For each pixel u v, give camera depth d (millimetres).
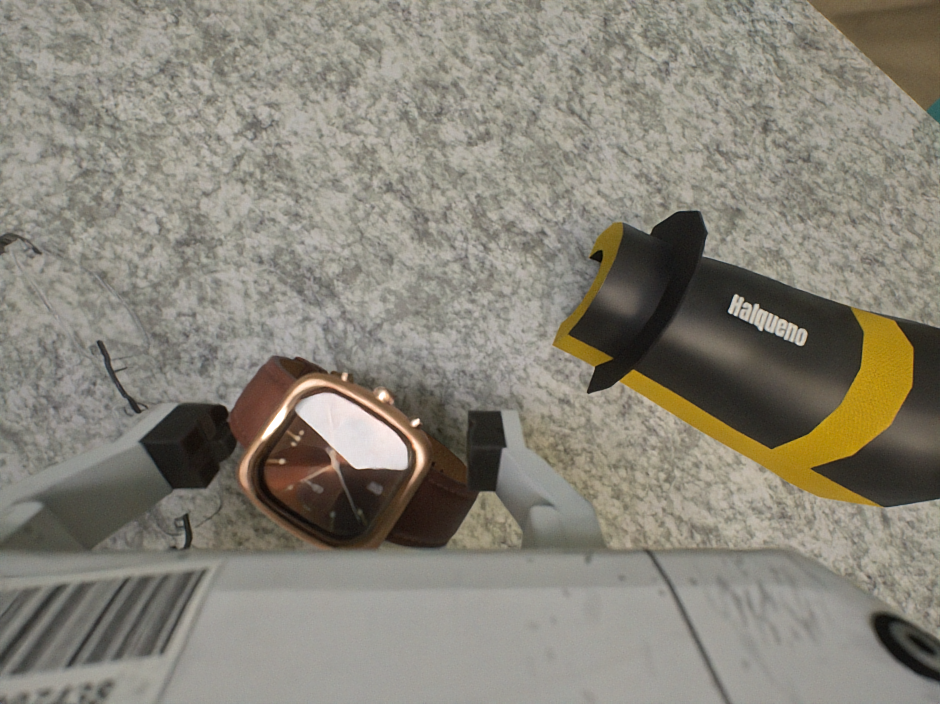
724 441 161
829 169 180
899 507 168
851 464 133
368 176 163
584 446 160
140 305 152
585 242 168
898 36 175
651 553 56
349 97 166
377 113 166
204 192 157
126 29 161
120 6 162
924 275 179
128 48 160
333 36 168
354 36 168
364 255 160
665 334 131
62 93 157
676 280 122
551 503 72
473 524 154
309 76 165
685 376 136
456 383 158
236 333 153
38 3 159
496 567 52
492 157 168
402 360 157
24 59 157
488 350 160
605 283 126
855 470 134
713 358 129
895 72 185
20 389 146
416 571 51
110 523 78
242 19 165
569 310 165
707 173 175
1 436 144
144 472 81
